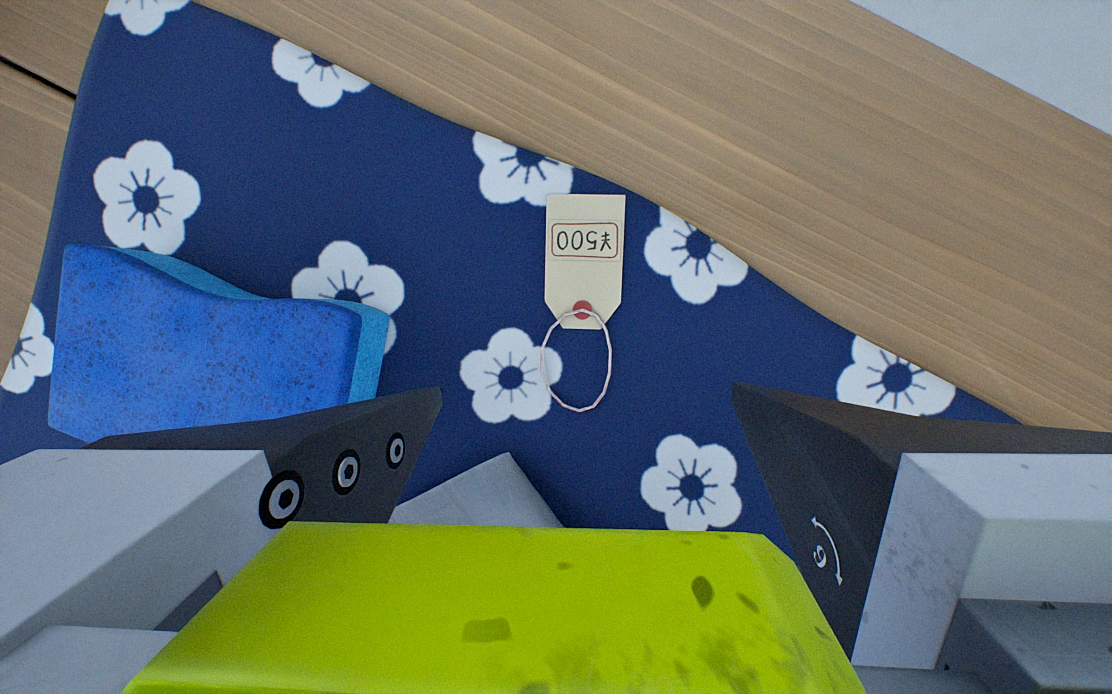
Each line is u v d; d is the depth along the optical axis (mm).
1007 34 246
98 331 132
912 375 144
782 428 81
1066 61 247
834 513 63
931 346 145
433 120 144
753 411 96
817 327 145
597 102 142
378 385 157
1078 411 144
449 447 159
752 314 146
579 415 154
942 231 140
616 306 147
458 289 151
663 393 151
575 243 145
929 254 141
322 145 148
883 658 53
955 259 141
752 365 148
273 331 129
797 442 75
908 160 138
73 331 133
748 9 136
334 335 128
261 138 149
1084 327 141
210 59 147
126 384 133
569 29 140
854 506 58
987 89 134
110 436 69
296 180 150
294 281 155
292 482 62
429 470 160
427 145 146
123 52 148
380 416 87
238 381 131
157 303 130
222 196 152
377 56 144
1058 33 235
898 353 146
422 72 144
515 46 141
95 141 152
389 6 142
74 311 132
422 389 113
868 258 142
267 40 145
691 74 139
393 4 142
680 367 150
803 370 147
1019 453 51
